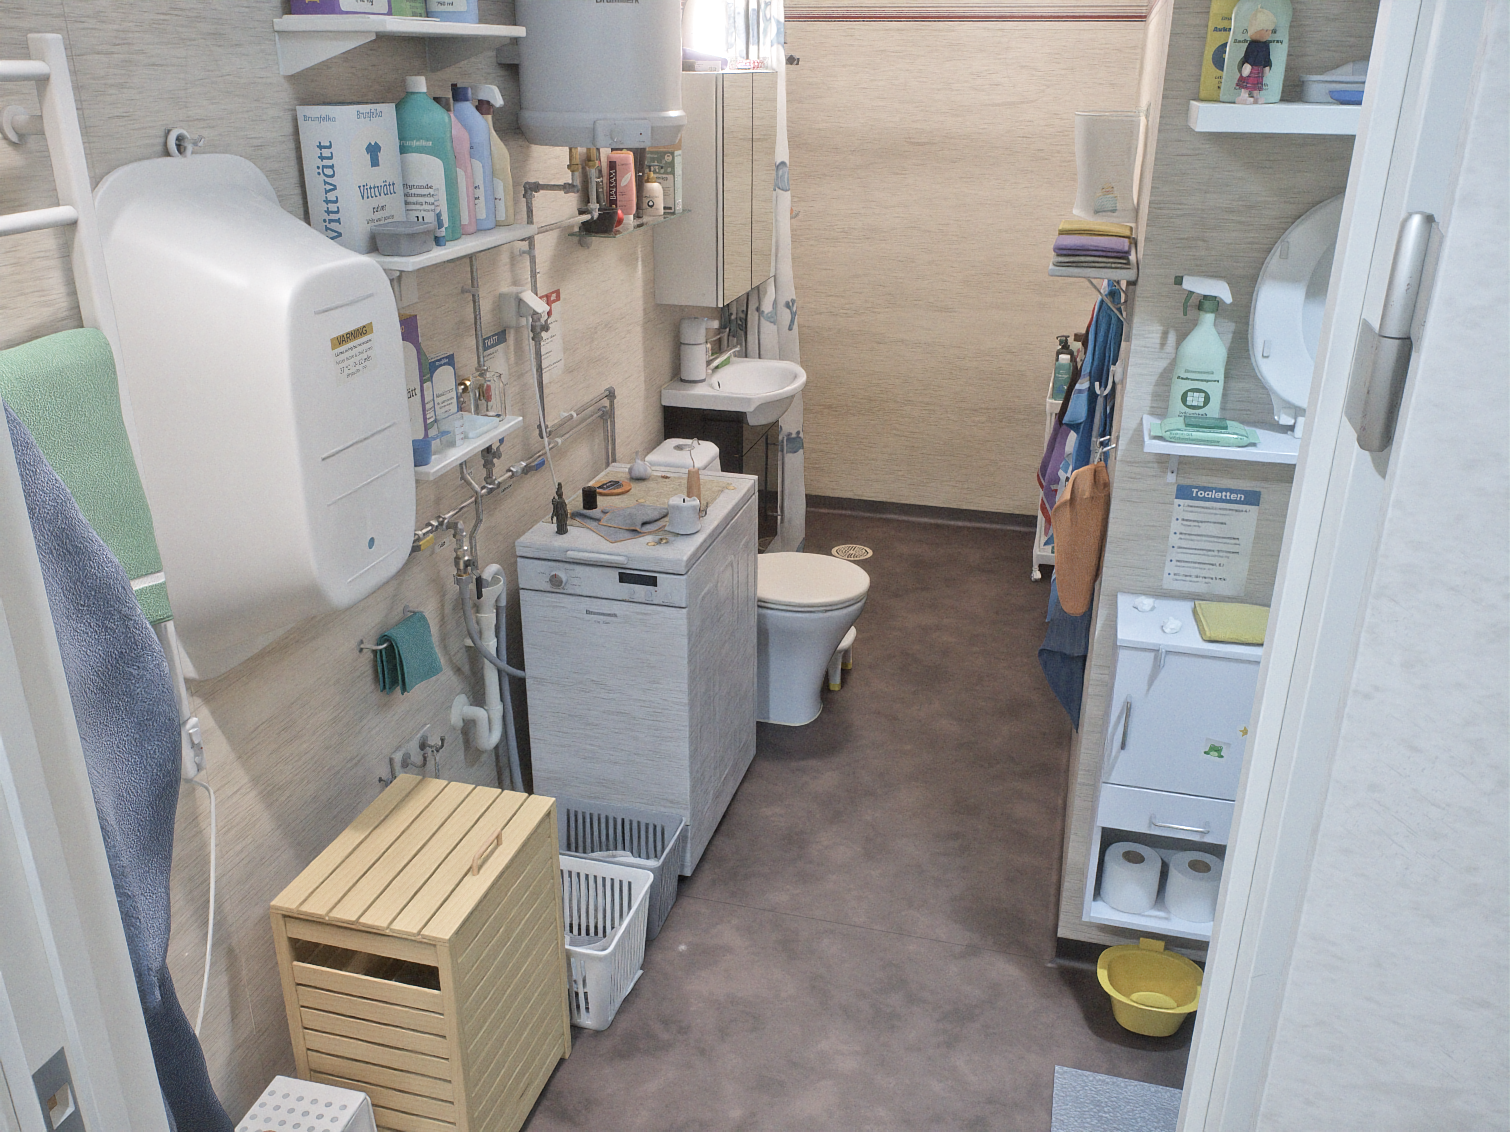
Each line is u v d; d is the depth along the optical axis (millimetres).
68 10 1546
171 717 1247
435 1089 2052
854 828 3238
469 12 2212
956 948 2803
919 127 4820
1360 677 531
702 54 3621
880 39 4741
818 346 5247
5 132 1469
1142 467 2312
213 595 1794
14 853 985
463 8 2205
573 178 2722
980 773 3492
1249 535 2304
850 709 3830
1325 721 625
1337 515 594
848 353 5224
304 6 1909
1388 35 545
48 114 1451
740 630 3202
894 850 3149
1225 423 2097
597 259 3263
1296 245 2058
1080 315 4920
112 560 1171
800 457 4545
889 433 5305
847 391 5285
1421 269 516
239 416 1683
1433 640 514
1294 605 648
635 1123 2337
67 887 1027
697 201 3574
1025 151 4751
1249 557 2319
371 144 2043
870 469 5387
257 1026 2162
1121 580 2402
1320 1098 610
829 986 2686
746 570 3196
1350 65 1918
